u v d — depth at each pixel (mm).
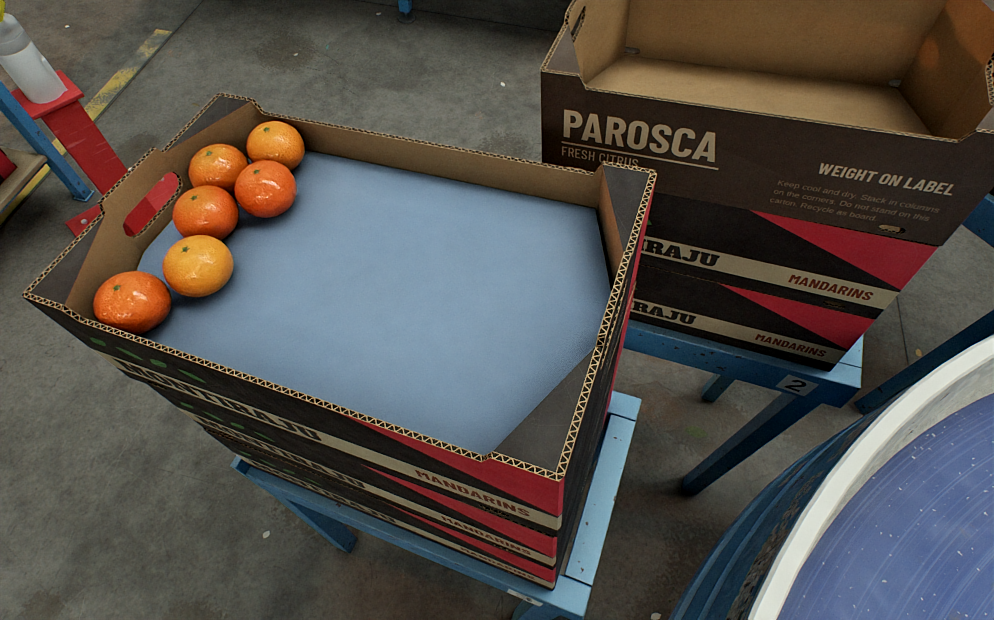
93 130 1642
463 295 530
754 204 726
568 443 382
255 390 470
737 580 706
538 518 468
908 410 709
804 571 721
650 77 904
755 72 885
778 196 704
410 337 510
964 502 769
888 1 751
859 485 773
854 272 755
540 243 556
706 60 902
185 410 714
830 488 657
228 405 560
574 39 794
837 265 756
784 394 1067
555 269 536
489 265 547
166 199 2064
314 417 471
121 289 509
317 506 867
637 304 990
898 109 808
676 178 738
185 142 612
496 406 464
